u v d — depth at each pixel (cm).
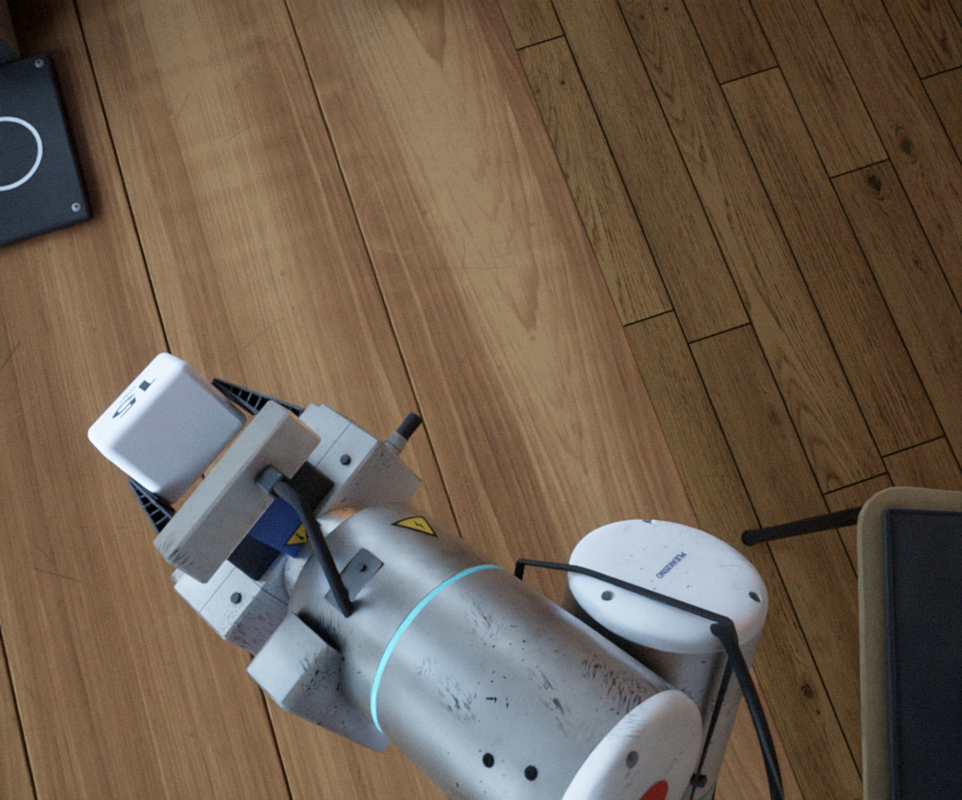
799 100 171.3
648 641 44.5
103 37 91.0
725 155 169.2
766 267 164.5
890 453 157.2
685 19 175.2
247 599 51.0
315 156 88.0
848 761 146.8
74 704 77.6
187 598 52.7
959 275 163.8
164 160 88.1
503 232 86.2
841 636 150.9
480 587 44.6
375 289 85.1
